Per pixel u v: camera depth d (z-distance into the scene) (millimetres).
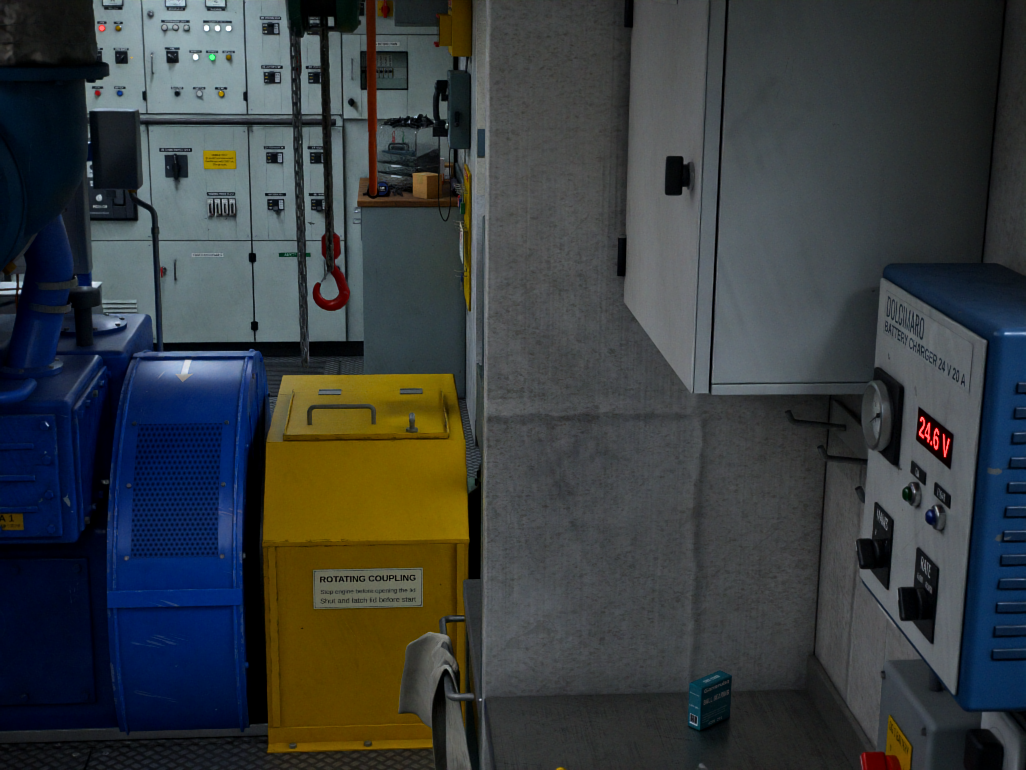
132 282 7496
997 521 1233
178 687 3761
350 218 7519
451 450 3848
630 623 2106
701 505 2071
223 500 3730
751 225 1495
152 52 7228
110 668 3849
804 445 2061
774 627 2123
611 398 2024
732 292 1511
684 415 2038
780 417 2048
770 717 2060
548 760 1941
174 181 7367
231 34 7241
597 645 2110
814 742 1994
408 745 3820
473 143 6156
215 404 3877
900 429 1403
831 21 1453
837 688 2033
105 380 3951
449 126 6347
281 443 3829
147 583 3686
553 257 1972
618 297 1991
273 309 7580
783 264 1507
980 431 1227
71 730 3831
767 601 2113
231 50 7259
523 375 2007
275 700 3793
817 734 2015
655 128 1720
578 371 2012
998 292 1330
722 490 2068
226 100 7314
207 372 3991
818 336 1528
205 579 3697
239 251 7496
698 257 1502
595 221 1964
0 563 3745
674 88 1605
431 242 6768
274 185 7432
